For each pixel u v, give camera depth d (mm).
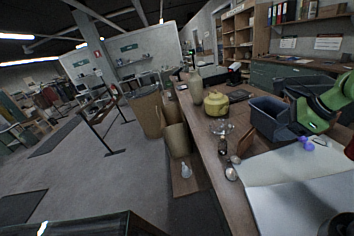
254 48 2017
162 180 1331
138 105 1636
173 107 913
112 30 6587
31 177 1775
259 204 286
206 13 3997
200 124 687
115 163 1724
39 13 2565
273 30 1854
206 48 4991
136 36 3314
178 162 750
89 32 2829
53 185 1547
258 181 351
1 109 3586
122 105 4037
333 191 250
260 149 449
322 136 414
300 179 318
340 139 376
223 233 810
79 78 3358
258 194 307
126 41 3330
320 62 1170
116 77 3612
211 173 416
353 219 173
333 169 305
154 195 1196
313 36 1311
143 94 1565
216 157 470
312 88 832
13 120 3986
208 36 4440
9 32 1870
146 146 1915
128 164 1655
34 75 5523
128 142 2118
